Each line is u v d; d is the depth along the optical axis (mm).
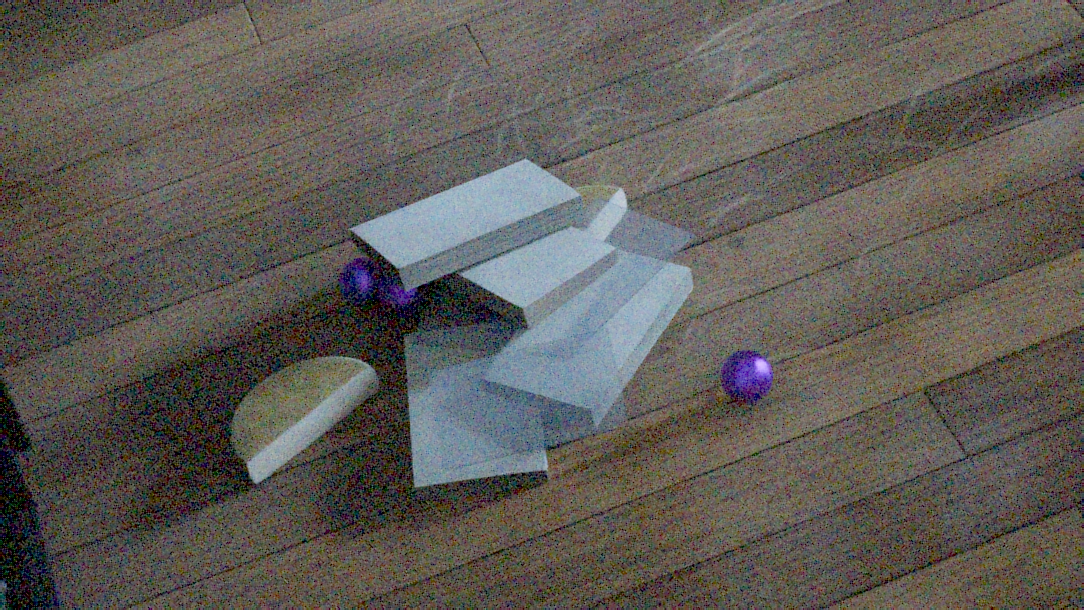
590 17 2326
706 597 1786
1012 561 1755
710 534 1830
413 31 2363
